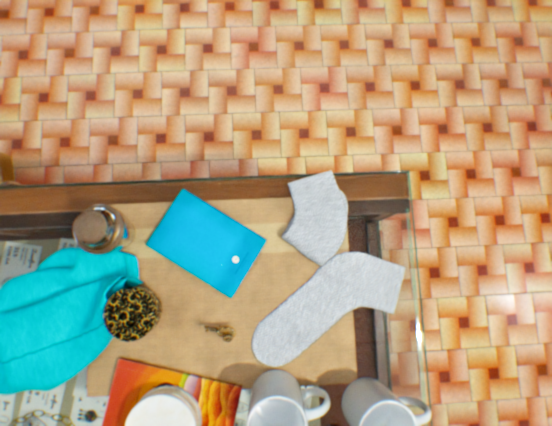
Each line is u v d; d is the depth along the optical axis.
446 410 1.372
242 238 0.577
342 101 1.540
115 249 0.510
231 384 0.546
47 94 1.513
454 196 1.493
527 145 1.533
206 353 0.559
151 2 1.585
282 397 0.461
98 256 0.558
